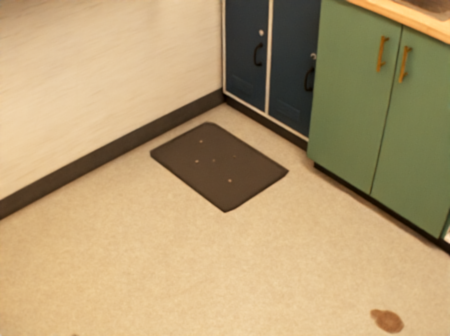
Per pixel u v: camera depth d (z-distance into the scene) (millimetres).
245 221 2188
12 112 1995
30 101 2033
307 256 2038
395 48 1738
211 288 1926
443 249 2035
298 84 2336
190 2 2362
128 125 2472
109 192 2327
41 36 1925
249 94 2625
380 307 1837
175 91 2578
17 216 2209
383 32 1745
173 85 2549
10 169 2114
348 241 2092
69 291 1907
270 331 1778
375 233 2121
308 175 2403
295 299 1881
